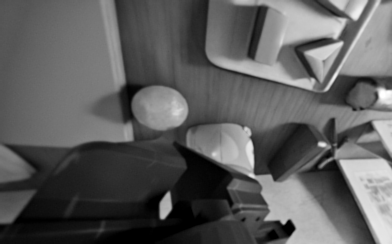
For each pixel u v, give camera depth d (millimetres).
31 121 152
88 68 139
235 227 51
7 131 152
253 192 91
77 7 114
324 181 473
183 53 172
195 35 164
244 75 209
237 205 71
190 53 174
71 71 137
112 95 159
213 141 210
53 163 210
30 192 233
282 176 322
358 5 162
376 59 259
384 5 203
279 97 250
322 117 316
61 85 141
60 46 125
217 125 242
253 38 164
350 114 337
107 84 151
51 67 131
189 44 168
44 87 139
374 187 446
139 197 52
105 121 173
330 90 274
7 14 107
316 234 334
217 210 52
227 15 146
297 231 325
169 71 179
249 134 269
